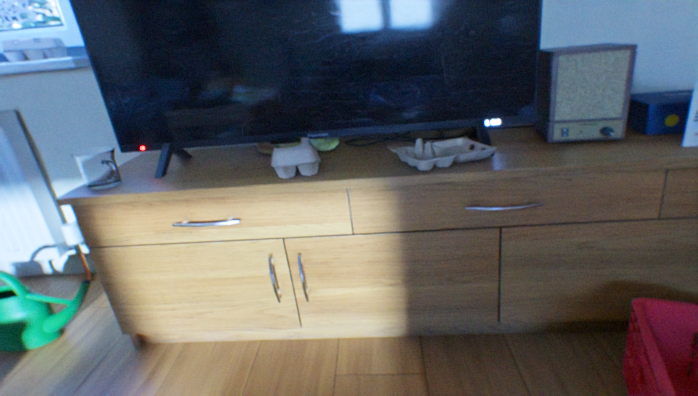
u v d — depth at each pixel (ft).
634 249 3.063
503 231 3.075
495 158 3.098
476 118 3.344
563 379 3.089
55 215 4.853
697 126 2.907
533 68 3.170
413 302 3.370
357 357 3.484
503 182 2.929
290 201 3.093
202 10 3.162
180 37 3.249
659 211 2.949
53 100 4.476
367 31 3.145
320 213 3.115
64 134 4.620
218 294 3.466
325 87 3.327
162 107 3.476
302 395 3.161
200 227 3.229
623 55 3.007
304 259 3.279
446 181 2.902
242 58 3.281
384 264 3.250
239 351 3.683
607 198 2.925
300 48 3.224
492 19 3.057
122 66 3.365
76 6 3.211
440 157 2.924
